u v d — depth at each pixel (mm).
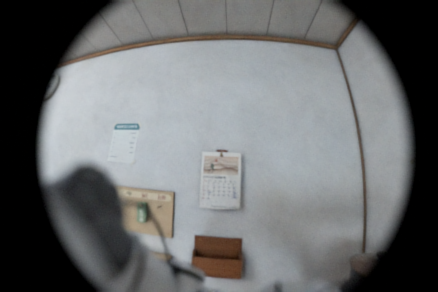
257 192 774
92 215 107
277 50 959
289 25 856
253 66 934
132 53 1027
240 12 801
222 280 685
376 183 656
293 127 836
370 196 689
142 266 163
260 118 856
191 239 738
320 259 679
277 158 805
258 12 791
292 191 765
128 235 171
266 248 712
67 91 1005
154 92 929
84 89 989
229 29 937
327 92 875
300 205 748
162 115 890
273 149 816
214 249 716
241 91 898
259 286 668
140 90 941
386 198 581
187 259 716
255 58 948
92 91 976
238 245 715
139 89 943
